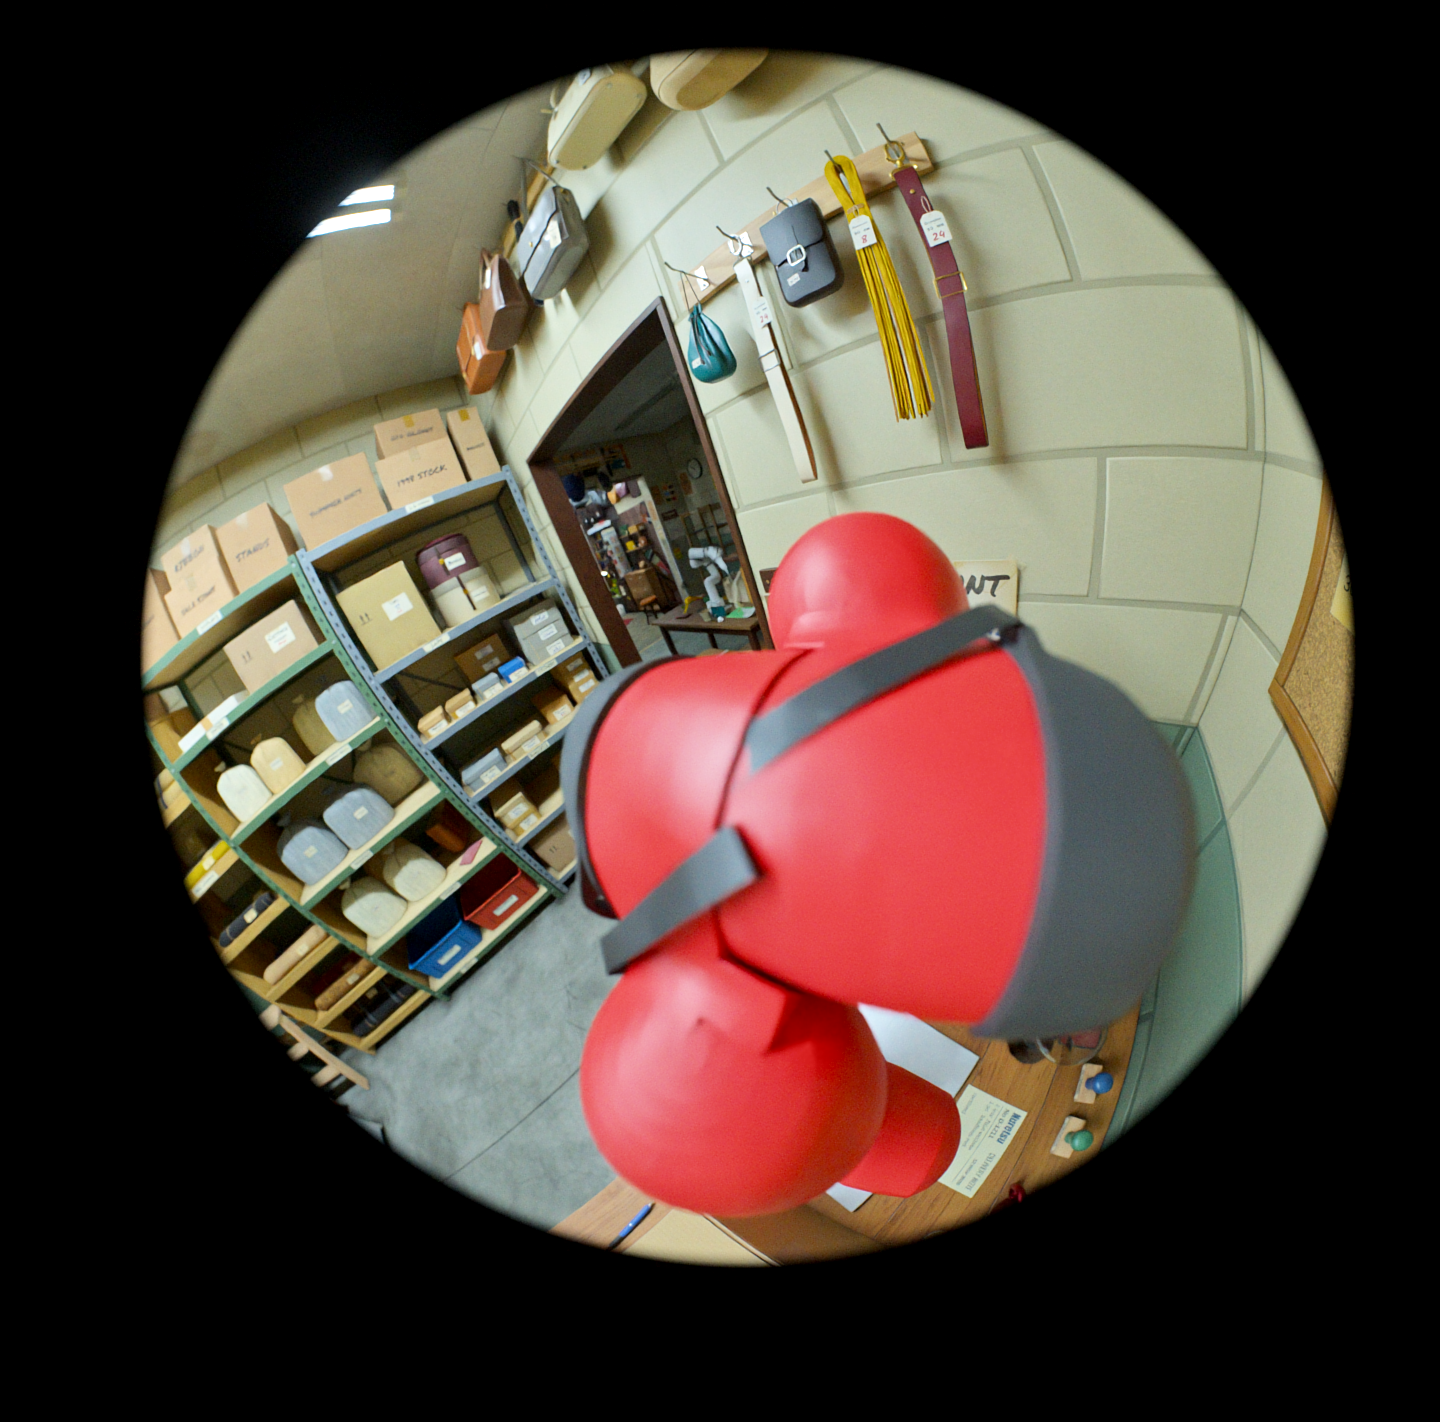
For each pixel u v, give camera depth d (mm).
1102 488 326
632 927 82
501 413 1194
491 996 1115
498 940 1338
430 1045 824
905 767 61
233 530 486
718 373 500
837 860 58
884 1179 84
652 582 6156
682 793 79
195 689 501
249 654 606
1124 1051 179
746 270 385
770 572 776
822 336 440
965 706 66
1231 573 235
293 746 909
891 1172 87
